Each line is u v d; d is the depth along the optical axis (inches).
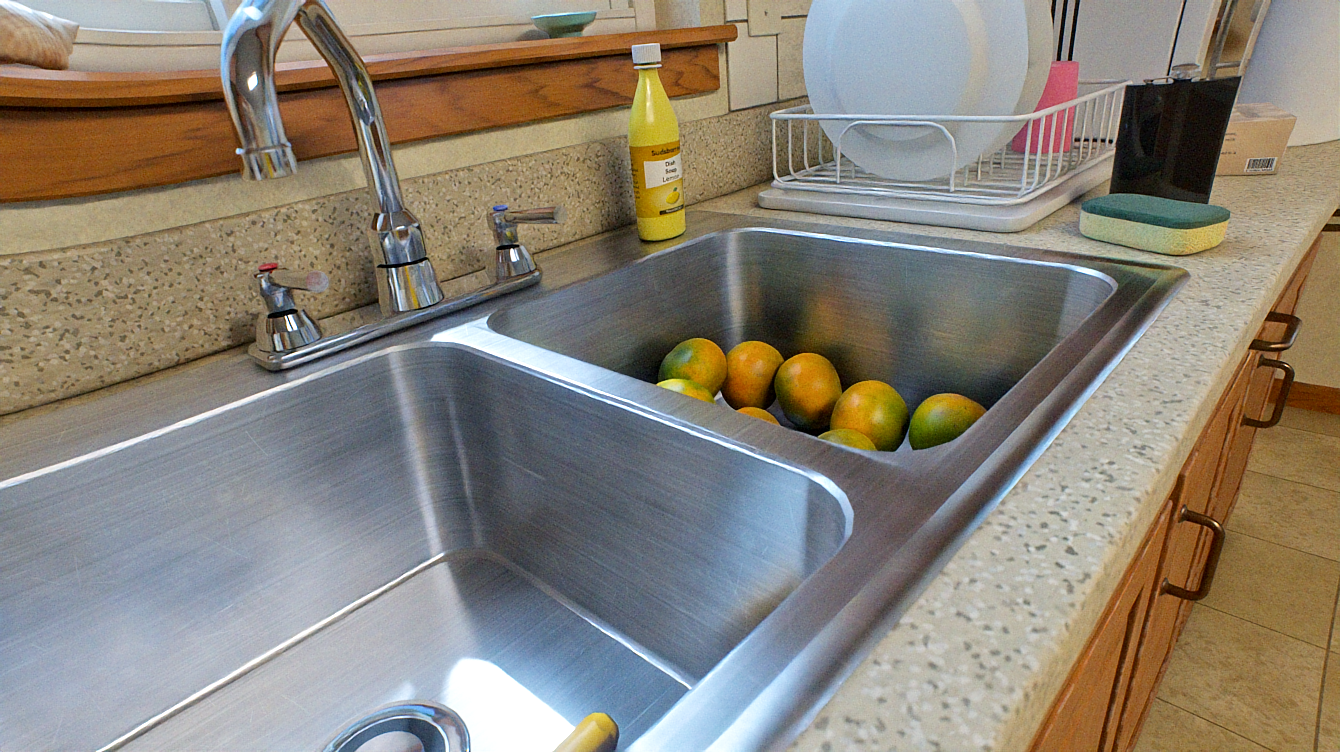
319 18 18.20
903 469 14.48
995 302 26.77
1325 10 37.26
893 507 13.39
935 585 11.64
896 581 11.55
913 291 28.77
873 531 12.81
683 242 31.42
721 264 33.14
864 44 31.72
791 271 32.30
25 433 19.09
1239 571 62.36
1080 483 13.77
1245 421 43.37
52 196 20.26
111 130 20.73
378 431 22.91
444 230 28.42
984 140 30.92
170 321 22.46
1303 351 83.62
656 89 29.87
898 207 33.66
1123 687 30.12
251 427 20.22
